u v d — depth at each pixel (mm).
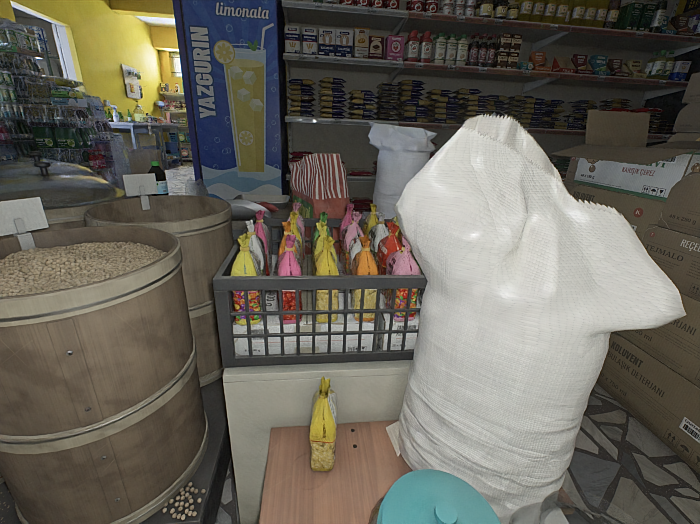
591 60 2694
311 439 541
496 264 362
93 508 600
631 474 934
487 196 368
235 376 593
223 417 905
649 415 1075
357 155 3068
